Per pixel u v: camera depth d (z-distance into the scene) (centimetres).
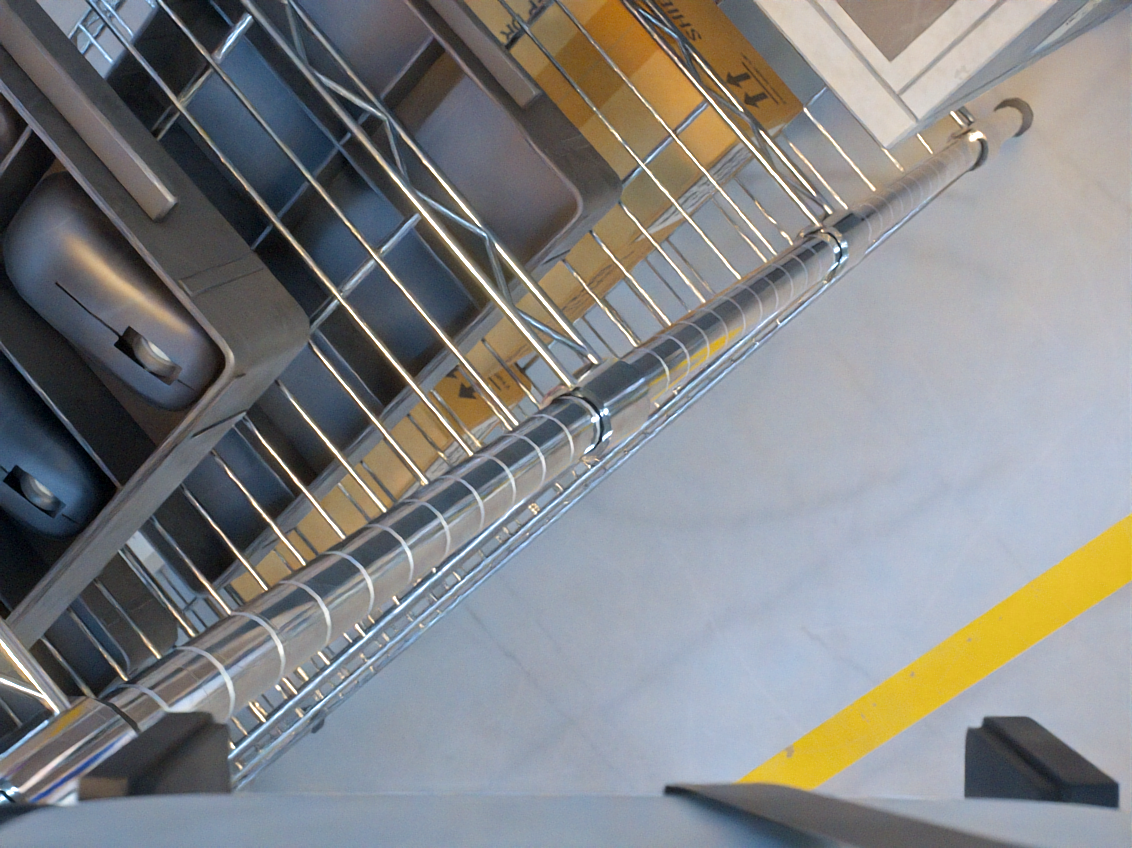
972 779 20.3
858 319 160.3
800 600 171.4
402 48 106.9
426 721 195.4
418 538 58.4
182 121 115.3
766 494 169.5
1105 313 150.8
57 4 187.2
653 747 183.7
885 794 173.9
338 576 54.6
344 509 148.5
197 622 205.3
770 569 171.7
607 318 171.0
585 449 70.1
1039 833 12.6
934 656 167.1
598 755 187.0
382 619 78.9
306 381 117.4
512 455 65.1
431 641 191.7
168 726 19.8
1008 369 155.8
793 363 164.2
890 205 110.3
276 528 79.9
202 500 124.3
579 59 127.3
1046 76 146.9
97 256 73.8
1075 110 146.8
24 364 77.3
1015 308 153.9
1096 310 151.0
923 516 163.4
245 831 12.3
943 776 170.6
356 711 199.2
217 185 114.0
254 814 13.2
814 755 175.8
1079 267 150.5
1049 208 150.1
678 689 180.3
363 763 201.1
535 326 72.5
